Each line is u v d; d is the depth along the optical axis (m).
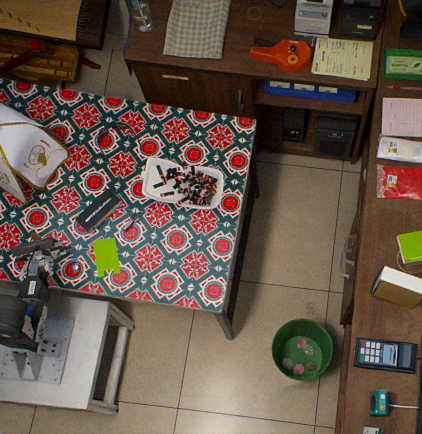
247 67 2.527
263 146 3.187
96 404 2.592
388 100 2.483
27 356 2.478
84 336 2.544
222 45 2.525
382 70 2.502
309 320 2.753
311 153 3.177
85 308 2.572
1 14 2.745
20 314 1.845
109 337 3.020
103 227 2.397
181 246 2.378
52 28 2.737
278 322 3.035
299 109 3.079
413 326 2.271
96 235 2.389
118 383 2.967
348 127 2.864
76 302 2.578
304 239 3.138
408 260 2.309
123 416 2.931
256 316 3.043
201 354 2.999
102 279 2.347
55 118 2.506
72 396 2.487
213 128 2.497
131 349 3.006
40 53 2.775
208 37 2.541
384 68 2.517
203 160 2.464
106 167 2.456
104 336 2.577
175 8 2.584
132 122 2.503
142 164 2.460
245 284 3.082
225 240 2.384
